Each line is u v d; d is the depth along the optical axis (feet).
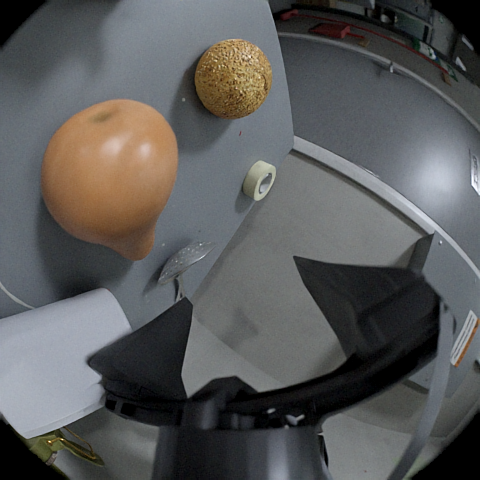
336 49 1.889
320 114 1.720
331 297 0.209
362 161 1.495
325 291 0.226
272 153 0.910
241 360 1.386
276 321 1.447
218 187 0.709
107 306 0.365
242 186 0.854
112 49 0.168
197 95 0.393
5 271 0.170
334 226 1.470
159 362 0.283
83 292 0.406
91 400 0.206
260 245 1.622
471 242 0.899
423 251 1.006
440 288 0.809
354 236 1.401
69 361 0.219
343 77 1.737
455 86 0.976
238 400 0.180
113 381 0.225
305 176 1.629
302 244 1.521
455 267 0.776
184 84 0.344
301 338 1.354
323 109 1.722
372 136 1.499
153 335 0.302
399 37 1.532
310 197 1.579
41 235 0.245
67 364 0.212
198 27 0.245
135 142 0.176
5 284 0.171
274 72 0.538
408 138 1.354
